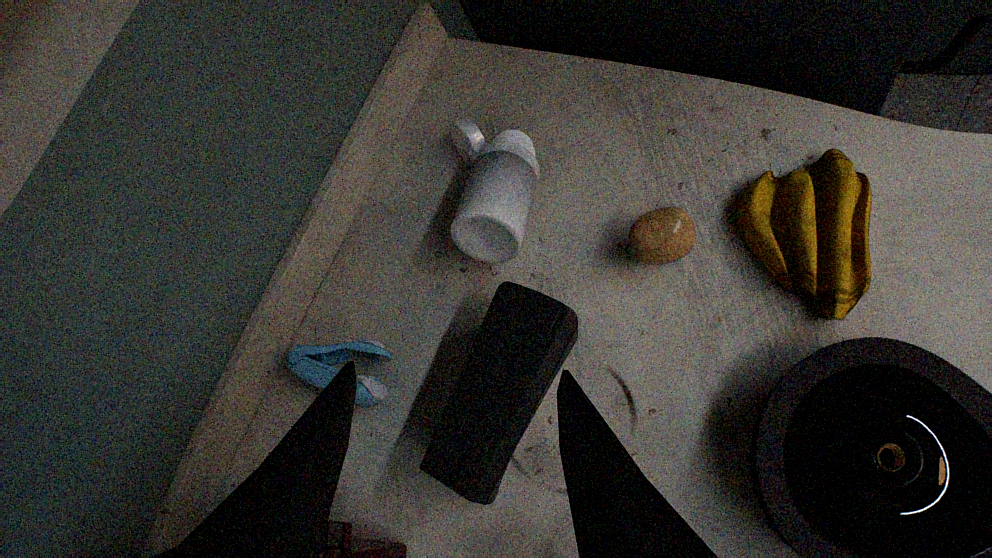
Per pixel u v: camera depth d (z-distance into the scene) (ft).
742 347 1.269
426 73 1.887
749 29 1.481
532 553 1.295
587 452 0.404
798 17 1.346
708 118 1.476
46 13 0.968
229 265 1.524
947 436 0.944
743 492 1.175
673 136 1.497
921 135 1.252
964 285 1.125
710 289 1.336
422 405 1.519
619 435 1.307
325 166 1.706
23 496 1.202
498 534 1.337
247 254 1.564
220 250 1.483
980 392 0.957
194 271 1.433
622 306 1.401
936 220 1.184
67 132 1.044
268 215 1.583
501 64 1.799
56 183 1.057
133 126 1.164
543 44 2.008
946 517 0.911
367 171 1.796
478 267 1.591
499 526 1.342
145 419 1.431
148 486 1.495
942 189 1.199
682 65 1.772
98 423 1.304
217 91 1.319
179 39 1.183
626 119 1.566
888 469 0.917
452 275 1.615
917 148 1.246
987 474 0.912
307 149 1.625
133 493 1.454
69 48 1.004
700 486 1.211
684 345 1.317
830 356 1.076
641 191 1.481
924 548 0.907
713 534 1.170
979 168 1.185
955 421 0.947
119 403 1.346
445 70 1.882
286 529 0.337
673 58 1.760
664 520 0.350
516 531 1.324
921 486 0.922
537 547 1.295
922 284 1.158
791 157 1.361
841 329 1.200
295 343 1.748
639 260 1.368
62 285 1.132
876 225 1.235
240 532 0.314
